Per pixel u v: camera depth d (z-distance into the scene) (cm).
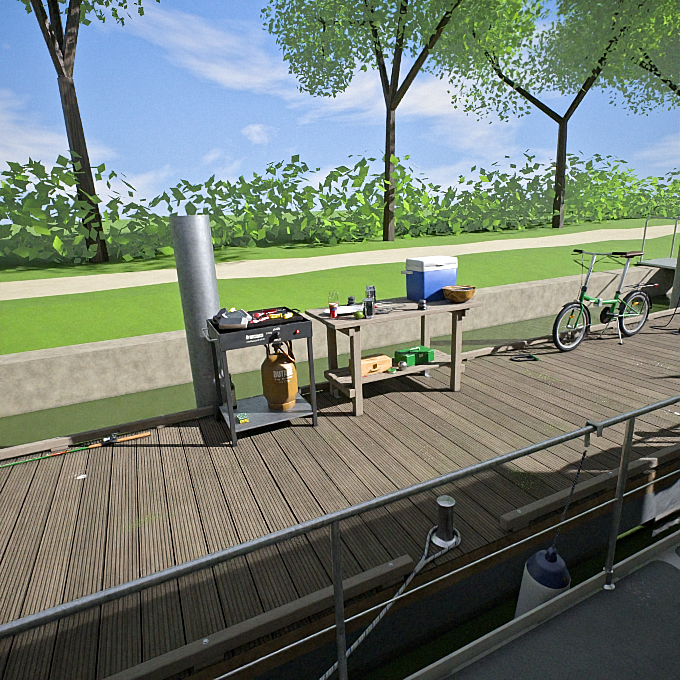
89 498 244.4
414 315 323.3
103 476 265.2
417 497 232.4
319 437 299.7
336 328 298.5
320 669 172.4
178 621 166.8
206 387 340.6
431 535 203.8
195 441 302.1
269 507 229.9
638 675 140.4
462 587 197.9
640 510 249.7
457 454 271.3
